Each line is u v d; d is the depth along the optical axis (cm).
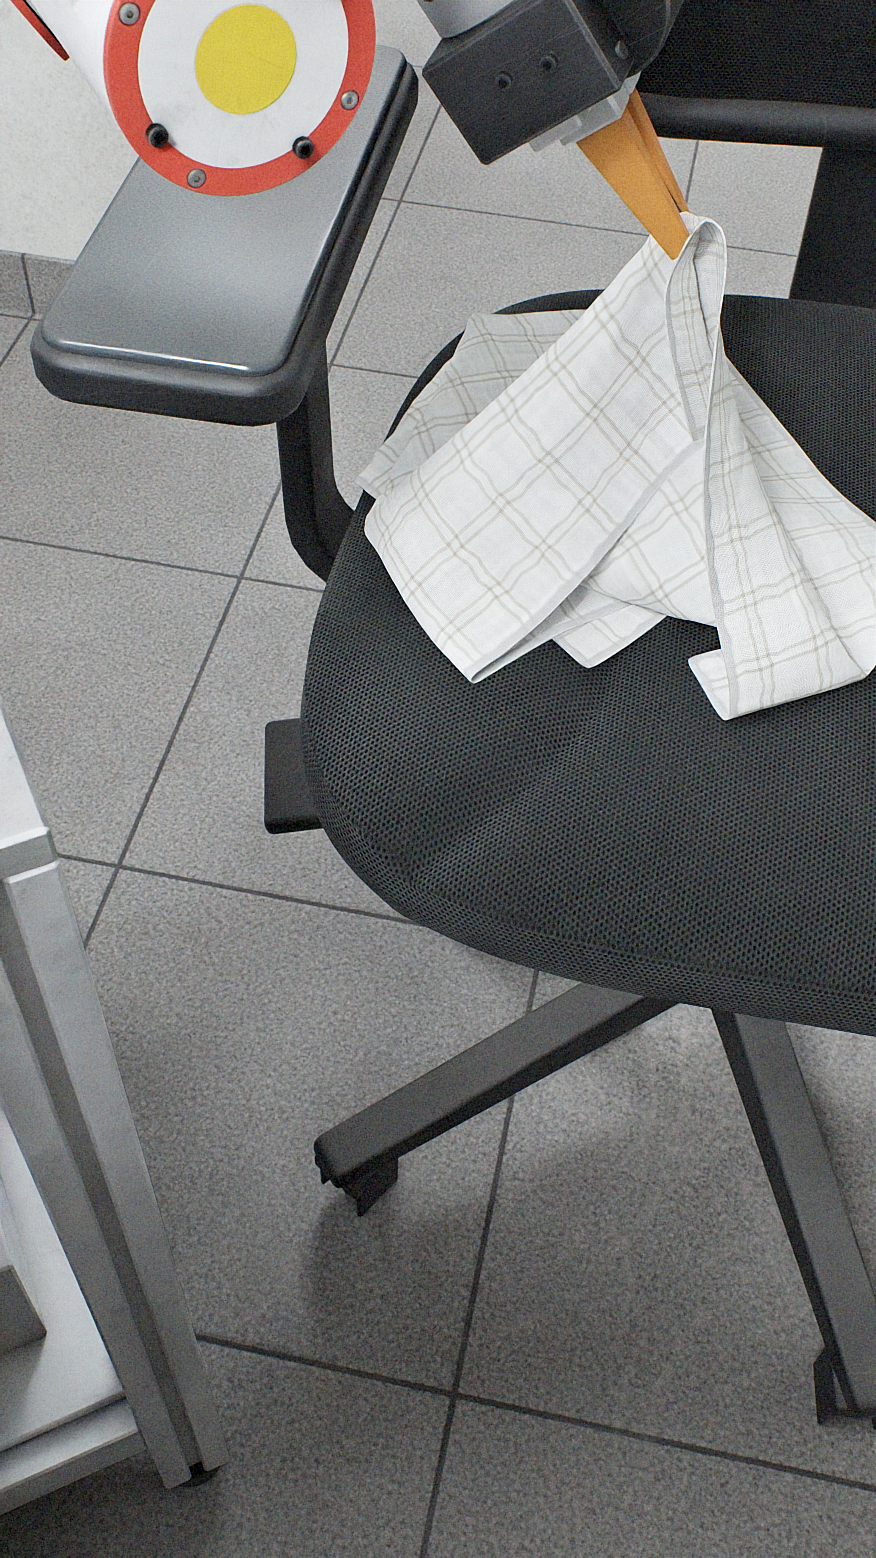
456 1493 90.6
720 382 60.5
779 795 64.5
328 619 71.5
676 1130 106.1
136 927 115.4
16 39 142.3
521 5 50.7
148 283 54.2
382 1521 89.5
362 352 162.8
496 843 64.5
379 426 154.9
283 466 78.6
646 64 53.0
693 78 84.3
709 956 62.6
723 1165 104.5
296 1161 103.7
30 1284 80.6
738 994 63.1
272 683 131.8
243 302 53.6
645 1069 109.0
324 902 117.4
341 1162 94.7
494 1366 95.4
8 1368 80.0
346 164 59.8
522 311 87.4
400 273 172.6
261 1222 100.9
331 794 66.5
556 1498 90.6
